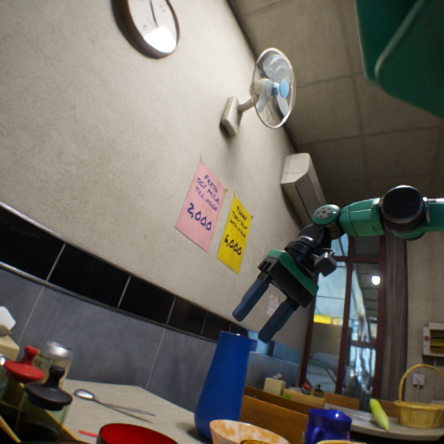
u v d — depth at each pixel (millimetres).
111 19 819
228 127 1400
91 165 771
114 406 561
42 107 646
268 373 1833
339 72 1747
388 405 1813
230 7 1521
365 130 2106
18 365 299
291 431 771
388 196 317
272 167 2002
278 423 806
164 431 522
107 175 817
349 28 1478
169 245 1043
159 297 979
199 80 1239
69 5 689
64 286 682
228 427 504
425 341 1974
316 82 1861
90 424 433
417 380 1897
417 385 1918
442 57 73
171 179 1063
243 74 1635
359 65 1661
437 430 997
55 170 679
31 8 594
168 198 1045
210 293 1271
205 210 1252
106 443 259
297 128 2288
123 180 868
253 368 1630
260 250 1776
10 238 574
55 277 663
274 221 2008
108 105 821
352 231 353
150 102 975
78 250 722
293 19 1527
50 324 642
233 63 1529
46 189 658
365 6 157
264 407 858
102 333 772
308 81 1875
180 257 1096
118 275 832
